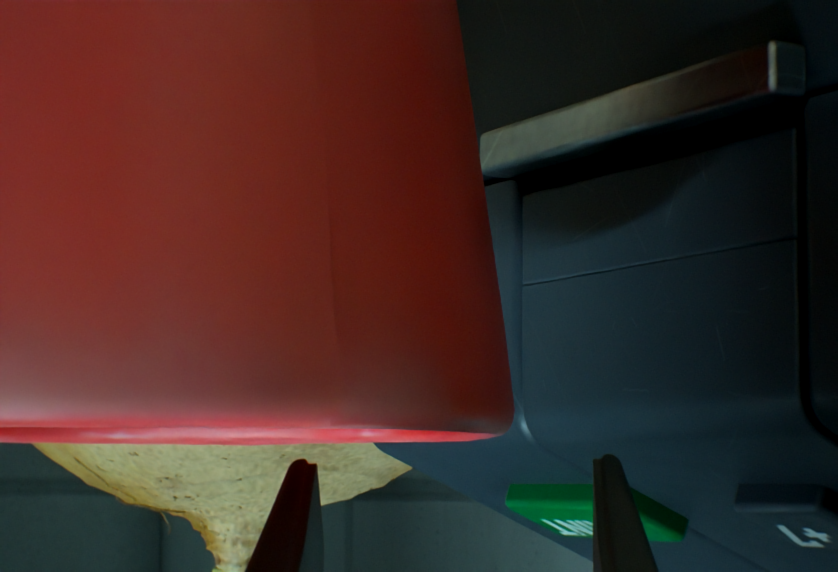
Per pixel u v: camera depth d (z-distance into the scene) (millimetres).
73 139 173
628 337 250
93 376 169
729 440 236
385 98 193
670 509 280
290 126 183
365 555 1127
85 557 1483
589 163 266
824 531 244
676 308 241
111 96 175
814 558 275
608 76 257
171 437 269
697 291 237
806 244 220
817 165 218
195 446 354
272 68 183
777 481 245
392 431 250
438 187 199
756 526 271
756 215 227
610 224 255
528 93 275
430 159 198
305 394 178
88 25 176
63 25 176
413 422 188
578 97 263
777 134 224
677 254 241
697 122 235
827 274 215
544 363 268
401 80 196
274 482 373
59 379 169
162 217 174
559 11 269
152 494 376
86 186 173
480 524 989
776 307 223
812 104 219
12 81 174
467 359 198
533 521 325
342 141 187
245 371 175
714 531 283
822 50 218
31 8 176
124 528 1499
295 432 262
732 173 232
